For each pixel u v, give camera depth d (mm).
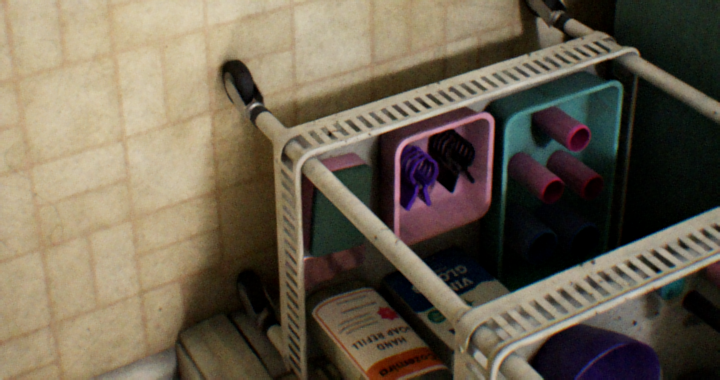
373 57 1370
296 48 1311
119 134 1240
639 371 995
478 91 1232
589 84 1310
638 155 1413
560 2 1413
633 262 975
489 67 1277
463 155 1264
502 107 1274
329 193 1094
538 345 981
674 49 1317
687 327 1080
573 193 1418
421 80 1420
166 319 1365
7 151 1183
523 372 872
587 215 1418
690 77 1304
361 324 1219
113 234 1284
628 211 1455
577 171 1336
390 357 1175
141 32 1207
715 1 1245
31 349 1288
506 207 1365
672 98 1338
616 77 1356
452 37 1419
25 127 1183
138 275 1321
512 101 1285
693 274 1053
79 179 1237
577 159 1359
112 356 1346
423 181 1240
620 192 1395
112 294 1313
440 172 1274
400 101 1218
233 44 1268
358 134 1160
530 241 1317
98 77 1203
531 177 1307
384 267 1311
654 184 1400
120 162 1254
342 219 1208
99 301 1308
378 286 1318
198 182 1314
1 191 1197
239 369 1317
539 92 1300
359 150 1228
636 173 1424
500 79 1290
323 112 1364
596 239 1372
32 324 1276
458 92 1267
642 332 1048
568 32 1380
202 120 1285
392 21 1364
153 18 1208
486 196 1282
